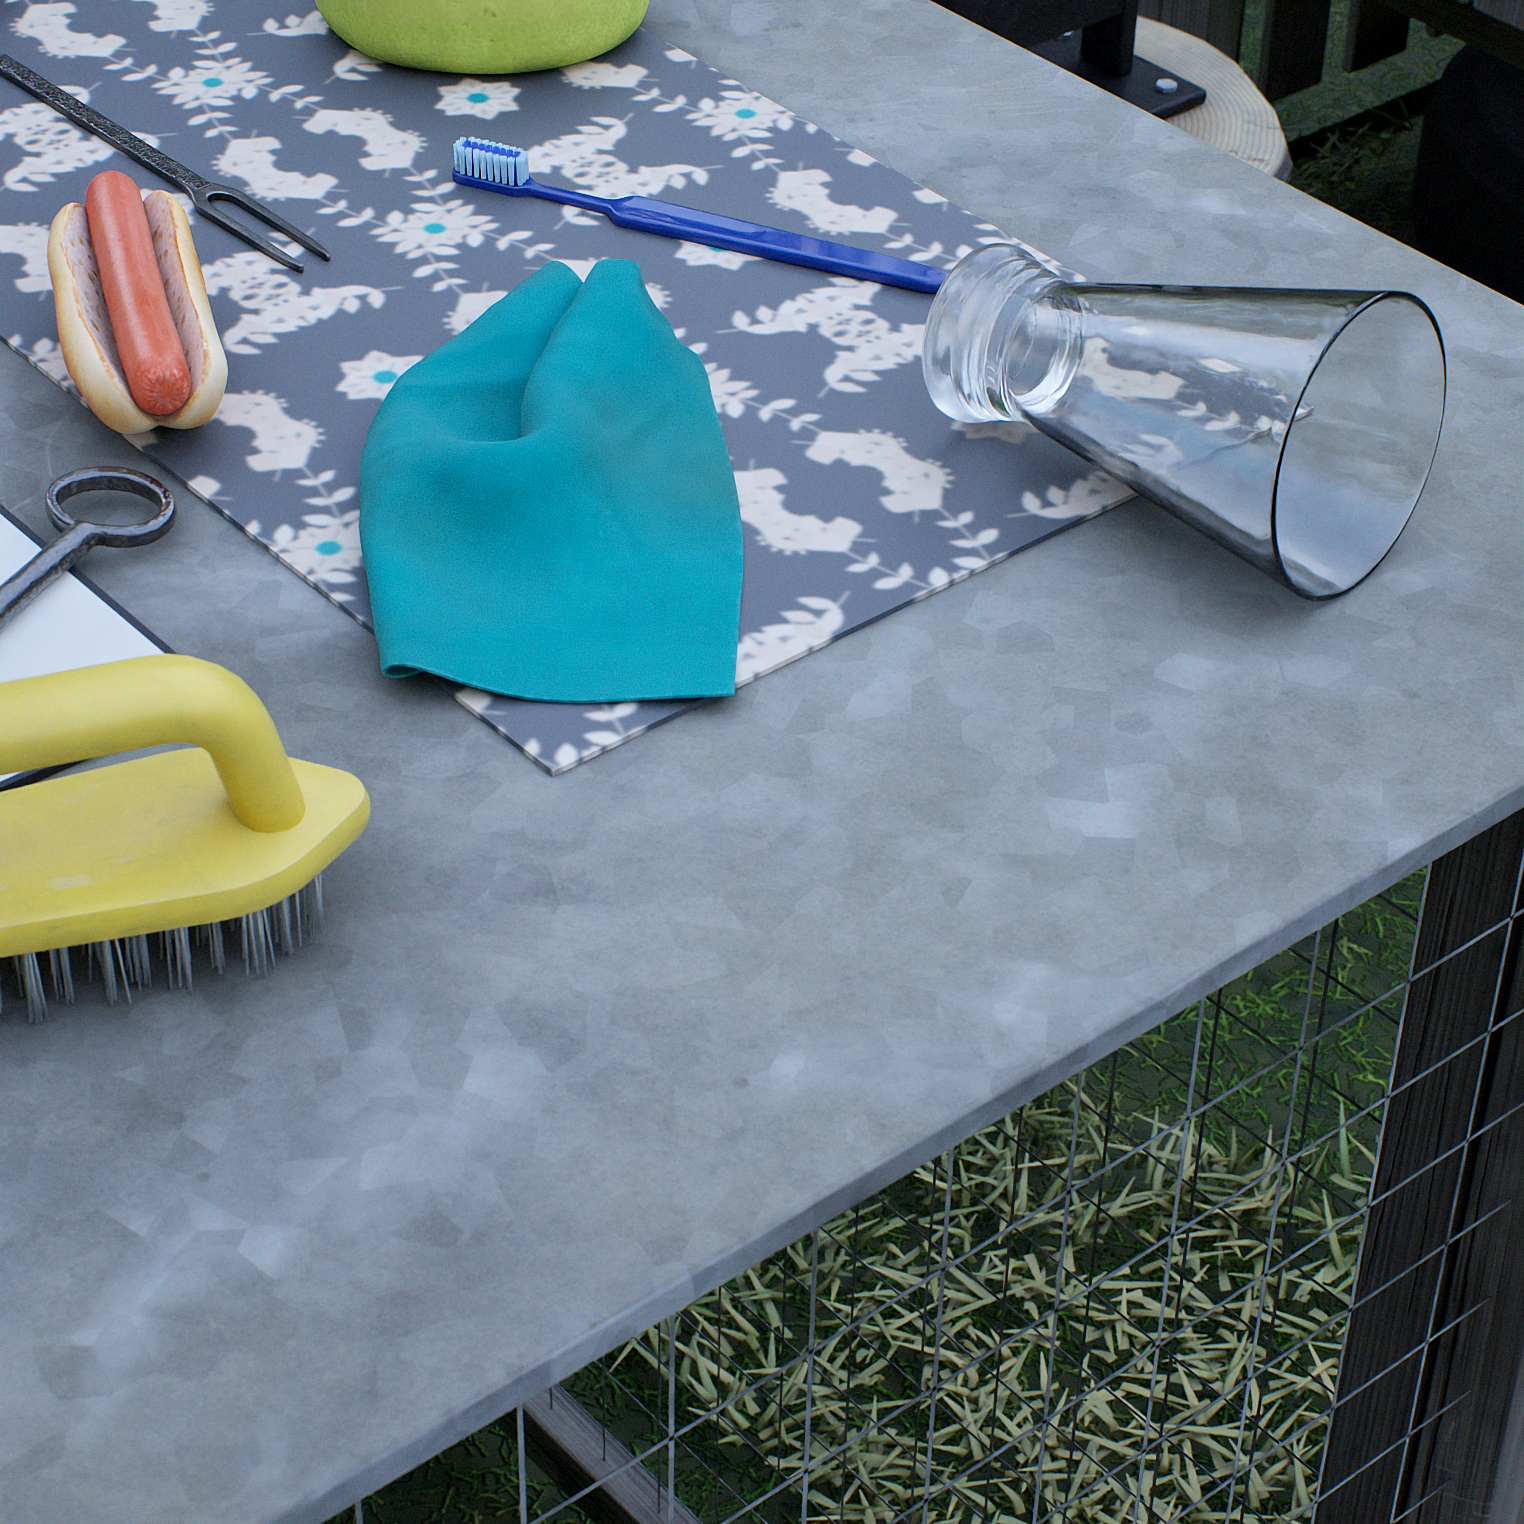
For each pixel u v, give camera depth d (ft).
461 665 3.236
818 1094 2.826
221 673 2.839
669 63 4.286
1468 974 3.968
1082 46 8.418
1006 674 3.293
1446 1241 3.969
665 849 3.073
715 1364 6.901
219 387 3.512
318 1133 2.778
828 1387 7.024
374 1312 2.625
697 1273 2.671
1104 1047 2.910
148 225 3.718
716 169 4.069
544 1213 2.712
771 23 4.397
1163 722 3.238
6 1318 2.612
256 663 3.282
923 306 3.826
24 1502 2.472
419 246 3.909
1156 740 3.215
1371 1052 7.859
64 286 3.638
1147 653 3.325
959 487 3.537
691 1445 6.895
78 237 3.714
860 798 3.137
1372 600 3.404
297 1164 2.749
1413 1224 4.227
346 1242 2.682
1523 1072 3.930
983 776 3.167
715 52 4.328
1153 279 3.898
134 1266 2.657
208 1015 2.887
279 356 3.713
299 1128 2.782
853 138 4.153
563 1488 6.564
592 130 4.140
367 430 3.600
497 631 3.293
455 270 3.868
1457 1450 4.301
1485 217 9.904
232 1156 2.755
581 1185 2.737
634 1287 2.651
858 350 3.748
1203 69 8.498
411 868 3.045
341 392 3.658
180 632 3.320
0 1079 2.820
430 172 4.048
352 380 3.677
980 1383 7.041
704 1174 2.750
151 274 3.626
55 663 3.256
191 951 2.951
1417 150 11.348
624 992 2.920
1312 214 4.027
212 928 2.907
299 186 4.015
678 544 3.432
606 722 3.208
